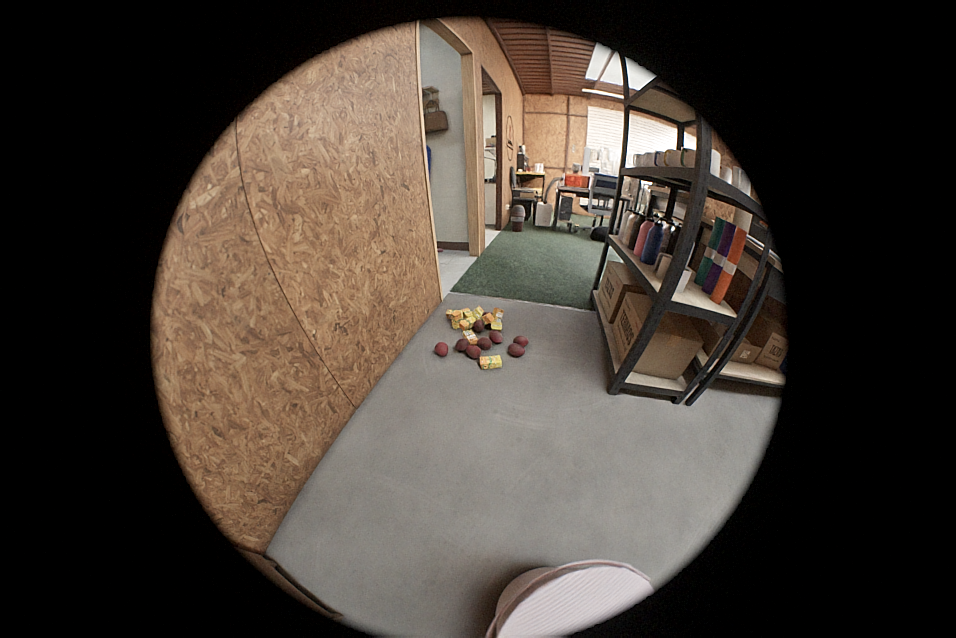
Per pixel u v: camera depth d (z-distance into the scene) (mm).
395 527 552
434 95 1546
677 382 806
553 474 674
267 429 501
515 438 793
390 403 936
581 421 826
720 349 585
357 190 691
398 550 495
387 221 894
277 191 421
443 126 1676
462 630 292
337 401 790
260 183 366
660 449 674
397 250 1010
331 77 371
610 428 785
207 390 327
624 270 1156
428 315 1459
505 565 460
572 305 1516
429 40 1085
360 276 815
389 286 1006
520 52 1755
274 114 295
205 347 323
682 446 658
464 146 1842
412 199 1029
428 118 1643
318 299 649
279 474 528
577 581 229
